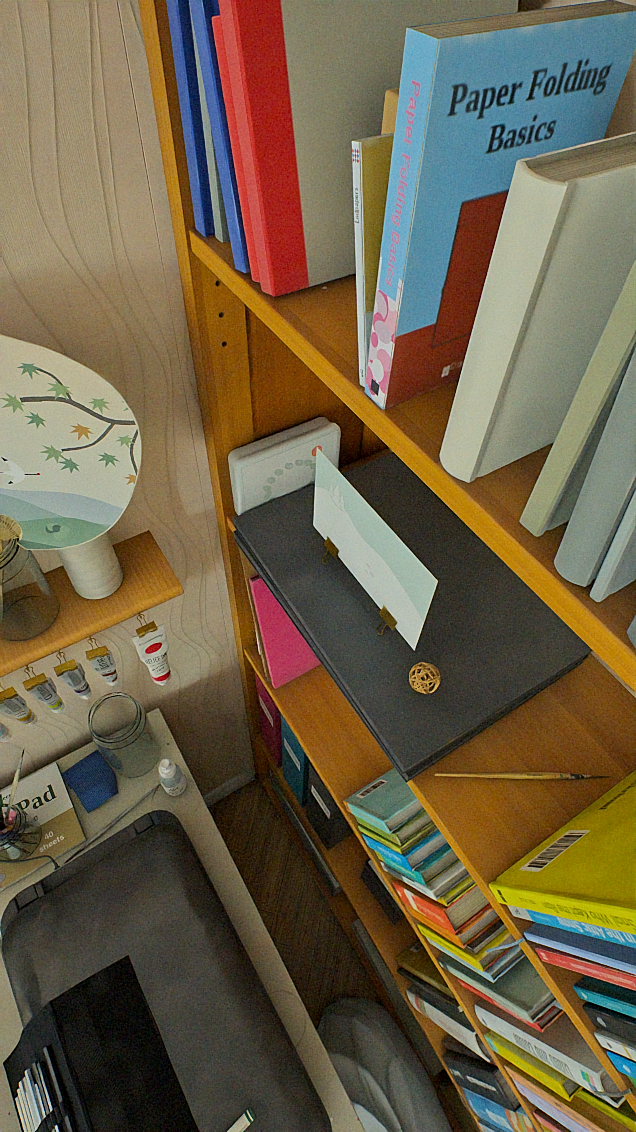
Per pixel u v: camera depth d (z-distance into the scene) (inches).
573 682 26.24
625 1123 20.88
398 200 11.16
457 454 12.71
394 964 45.72
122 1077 27.52
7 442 21.27
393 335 12.99
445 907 27.90
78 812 40.00
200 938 32.08
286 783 53.76
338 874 49.39
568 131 11.59
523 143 11.22
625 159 9.35
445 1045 42.34
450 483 13.19
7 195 18.33
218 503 31.51
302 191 16.06
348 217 17.11
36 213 19.07
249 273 18.41
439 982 36.70
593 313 11.03
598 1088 20.70
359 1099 40.71
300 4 13.82
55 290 21.00
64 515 23.80
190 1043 29.35
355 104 15.60
